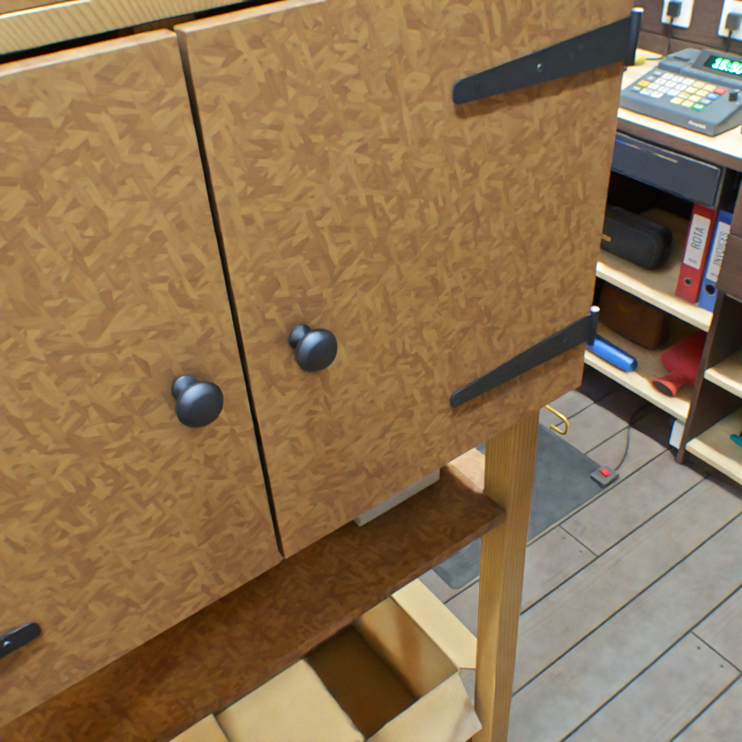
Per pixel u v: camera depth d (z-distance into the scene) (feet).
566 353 2.728
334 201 1.810
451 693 4.200
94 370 1.644
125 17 1.405
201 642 2.858
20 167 1.366
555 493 7.107
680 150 5.903
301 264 1.840
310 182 1.745
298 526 2.296
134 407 1.749
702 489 7.104
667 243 6.953
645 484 7.184
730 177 5.776
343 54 1.642
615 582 6.370
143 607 2.068
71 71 1.341
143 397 1.750
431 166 1.938
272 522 2.219
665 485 7.163
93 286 1.553
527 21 1.901
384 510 3.295
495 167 2.076
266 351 1.902
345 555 3.135
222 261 1.743
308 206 1.773
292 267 1.828
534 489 7.161
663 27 7.241
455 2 1.749
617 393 8.191
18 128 1.334
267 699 5.074
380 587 3.008
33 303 1.496
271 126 1.621
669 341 7.965
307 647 2.865
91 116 1.396
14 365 1.532
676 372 7.372
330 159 1.748
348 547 3.166
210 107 1.522
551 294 2.505
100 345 1.624
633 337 7.879
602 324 8.249
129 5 1.399
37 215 1.422
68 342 1.578
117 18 1.398
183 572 2.096
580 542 6.709
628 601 6.227
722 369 6.692
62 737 2.603
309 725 4.927
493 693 4.150
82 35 1.377
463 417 2.537
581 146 2.246
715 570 6.412
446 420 2.488
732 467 6.941
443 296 2.196
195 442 1.905
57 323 1.544
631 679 5.711
